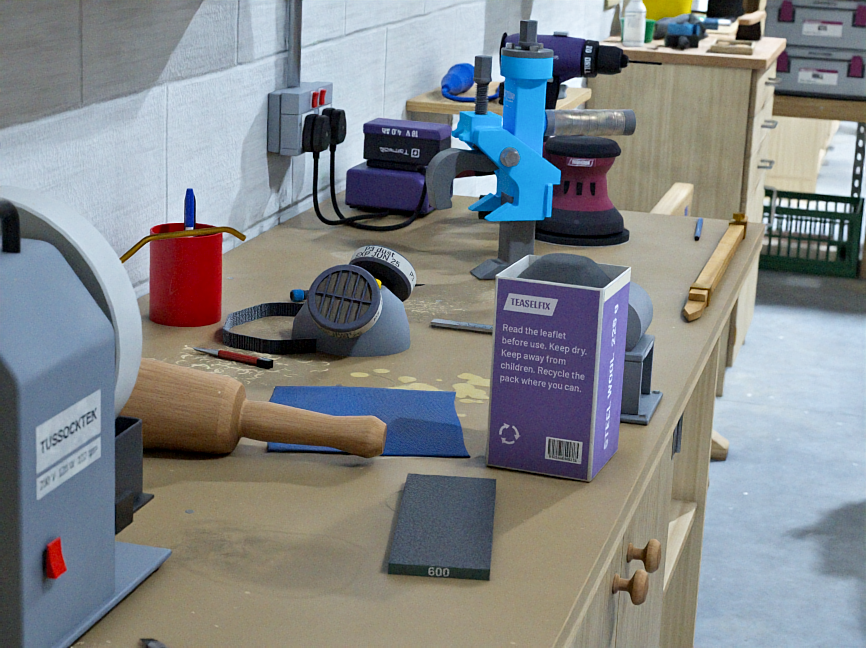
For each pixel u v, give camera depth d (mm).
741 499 4108
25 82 1778
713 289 2233
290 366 1844
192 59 2181
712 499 4100
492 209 2282
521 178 2216
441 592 1296
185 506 1442
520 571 1341
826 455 4445
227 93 2304
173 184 2165
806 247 6454
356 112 2846
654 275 2325
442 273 2284
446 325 2014
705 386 2743
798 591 3598
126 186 2035
